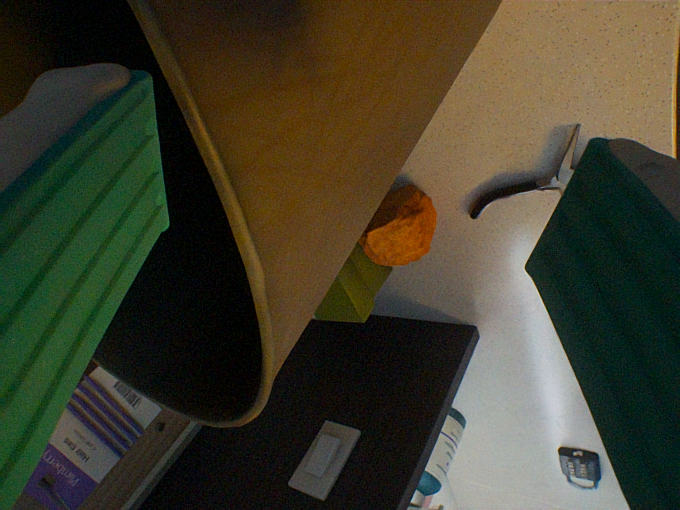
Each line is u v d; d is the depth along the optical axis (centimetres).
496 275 45.7
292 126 9.7
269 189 9.4
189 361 22.6
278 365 13.8
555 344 47.8
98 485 45.4
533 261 7.3
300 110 9.9
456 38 19.6
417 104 17.2
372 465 43.0
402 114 15.8
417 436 43.6
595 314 5.6
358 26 11.6
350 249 16.9
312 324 63.9
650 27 26.6
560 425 56.1
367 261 48.8
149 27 6.3
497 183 39.0
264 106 8.8
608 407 5.2
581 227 6.1
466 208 42.3
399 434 44.6
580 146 33.5
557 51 30.1
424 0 15.2
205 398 20.4
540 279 7.0
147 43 26.4
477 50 32.8
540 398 54.7
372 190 15.6
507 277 45.2
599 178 5.8
